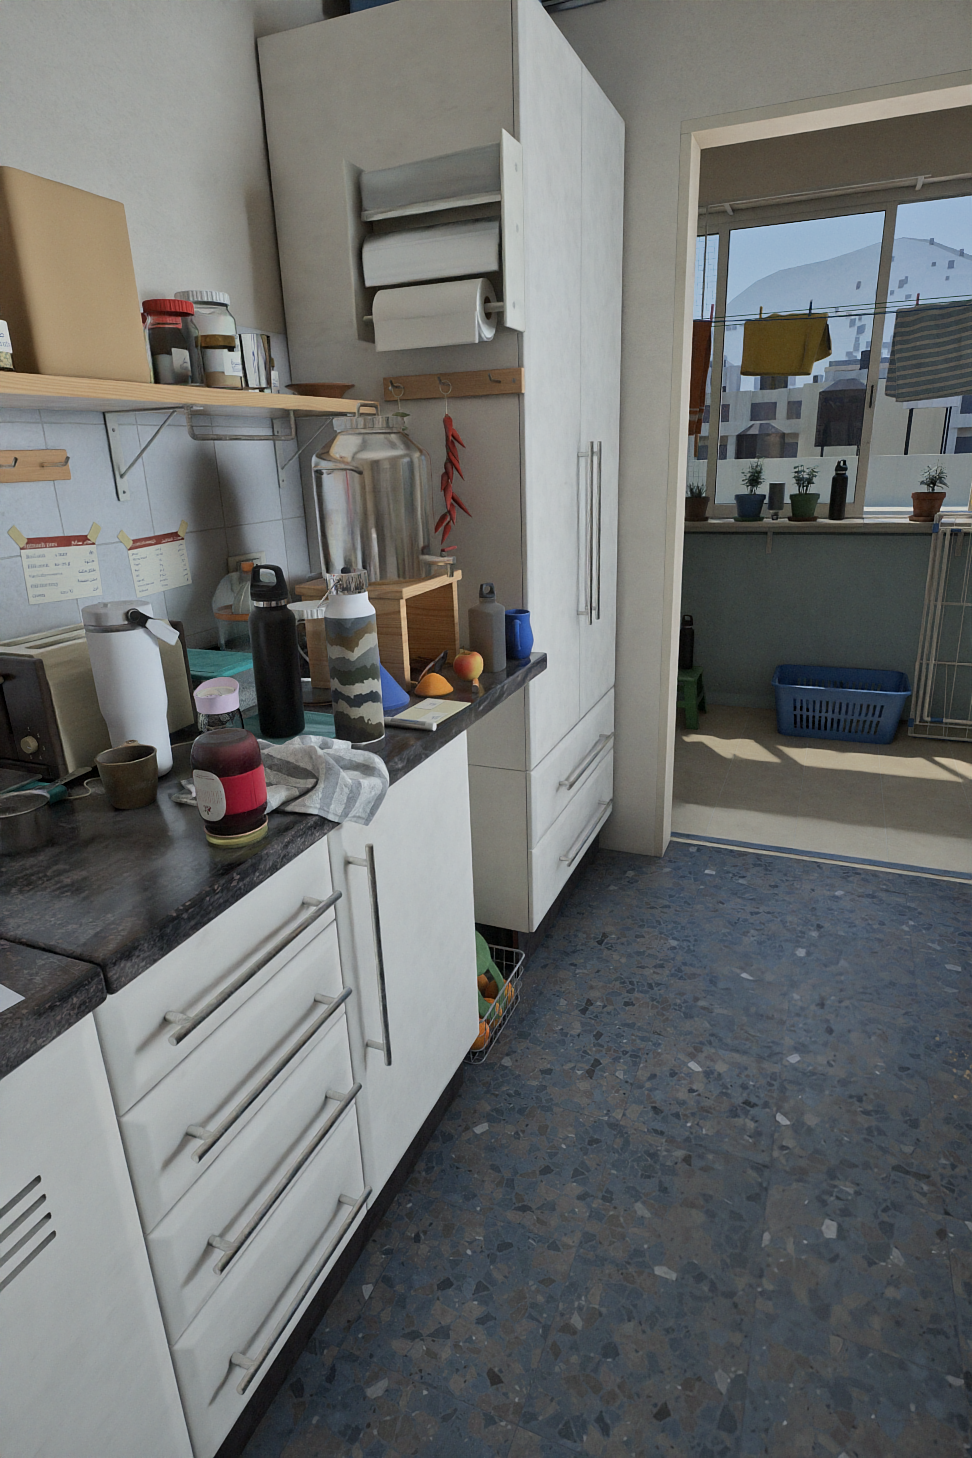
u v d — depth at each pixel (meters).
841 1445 1.148
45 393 1.058
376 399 1.825
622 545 2.525
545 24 1.593
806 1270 1.392
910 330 3.295
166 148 1.506
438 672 1.712
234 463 1.743
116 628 1.095
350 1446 1.166
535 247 1.657
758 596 4.177
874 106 1.996
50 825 0.997
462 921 1.593
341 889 1.169
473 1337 1.304
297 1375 1.258
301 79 1.671
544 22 1.588
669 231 2.213
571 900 2.557
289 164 1.735
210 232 1.626
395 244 1.618
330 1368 1.266
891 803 3.163
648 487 2.442
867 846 2.835
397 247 1.616
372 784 1.121
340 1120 1.234
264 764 1.128
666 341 2.300
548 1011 2.055
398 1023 1.376
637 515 2.480
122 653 1.106
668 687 2.610
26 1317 0.734
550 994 2.119
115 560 1.480
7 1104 0.695
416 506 1.544
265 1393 1.200
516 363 1.684
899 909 2.450
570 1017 2.031
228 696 1.210
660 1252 1.431
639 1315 1.329
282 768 1.120
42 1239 0.742
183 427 1.600
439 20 1.541
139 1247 0.863
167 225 1.525
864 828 2.967
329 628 1.198
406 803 1.325
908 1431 1.162
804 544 4.019
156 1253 0.890
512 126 1.550
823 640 4.124
